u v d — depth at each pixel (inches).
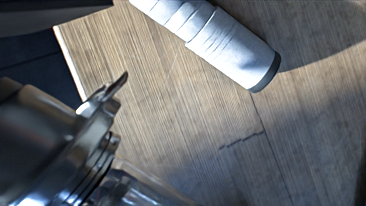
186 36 5.42
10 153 2.69
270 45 6.71
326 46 7.23
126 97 5.66
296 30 6.94
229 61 5.55
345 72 7.41
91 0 2.97
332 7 7.30
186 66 6.06
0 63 33.19
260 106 6.61
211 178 6.21
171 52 5.96
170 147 5.93
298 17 6.97
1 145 2.67
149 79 5.81
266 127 6.65
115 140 3.26
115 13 5.61
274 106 6.73
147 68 5.80
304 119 6.99
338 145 7.31
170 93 5.94
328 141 7.21
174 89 5.97
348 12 7.47
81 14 3.22
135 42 5.73
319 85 7.15
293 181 6.87
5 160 2.67
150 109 5.81
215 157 6.24
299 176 6.93
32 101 2.91
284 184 6.79
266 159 6.65
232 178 6.37
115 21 5.61
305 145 6.99
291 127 6.87
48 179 2.53
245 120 6.48
